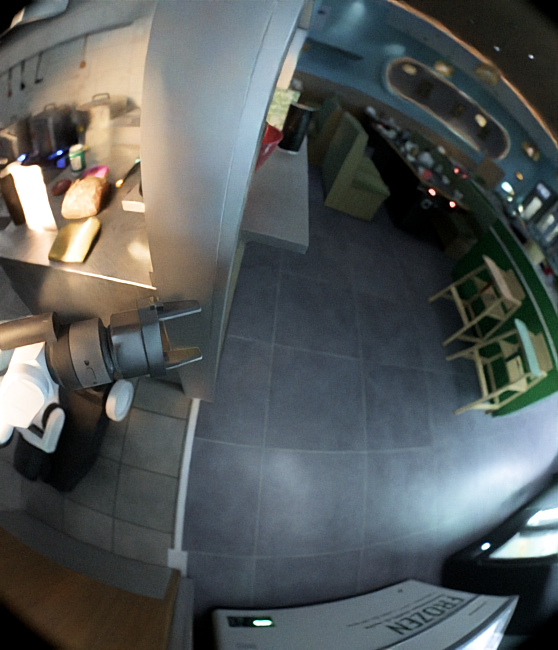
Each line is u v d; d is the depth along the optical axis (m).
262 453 1.149
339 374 1.510
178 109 0.193
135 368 0.296
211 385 0.968
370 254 2.275
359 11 1.938
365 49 2.713
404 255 2.481
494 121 3.883
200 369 0.822
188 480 0.976
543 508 0.852
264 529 0.934
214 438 1.124
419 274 2.383
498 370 1.746
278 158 0.809
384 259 2.307
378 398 1.493
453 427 1.523
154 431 1.049
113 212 0.583
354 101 4.672
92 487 0.783
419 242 2.788
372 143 4.804
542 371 1.115
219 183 0.278
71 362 0.222
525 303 1.552
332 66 3.922
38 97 0.692
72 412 0.812
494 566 0.536
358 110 4.874
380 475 1.221
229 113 0.202
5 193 0.339
